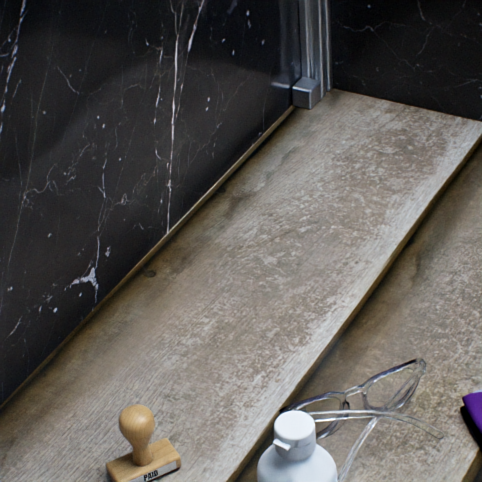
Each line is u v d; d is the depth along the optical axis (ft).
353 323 4.181
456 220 4.582
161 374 4.054
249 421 3.861
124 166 4.268
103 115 4.076
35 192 3.860
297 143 5.055
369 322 4.179
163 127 4.424
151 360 4.109
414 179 4.803
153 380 4.035
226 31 4.636
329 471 3.088
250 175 4.901
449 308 4.205
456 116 5.132
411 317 4.183
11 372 3.998
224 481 3.677
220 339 4.166
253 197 4.784
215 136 4.774
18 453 3.823
